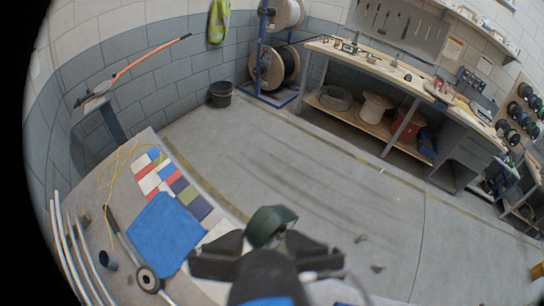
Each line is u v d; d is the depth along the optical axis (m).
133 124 1.095
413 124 1.677
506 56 0.977
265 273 0.080
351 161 1.723
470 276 0.741
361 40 1.901
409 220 1.274
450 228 1.210
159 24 0.940
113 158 0.295
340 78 2.311
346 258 0.979
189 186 0.340
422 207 1.398
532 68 0.761
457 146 1.303
